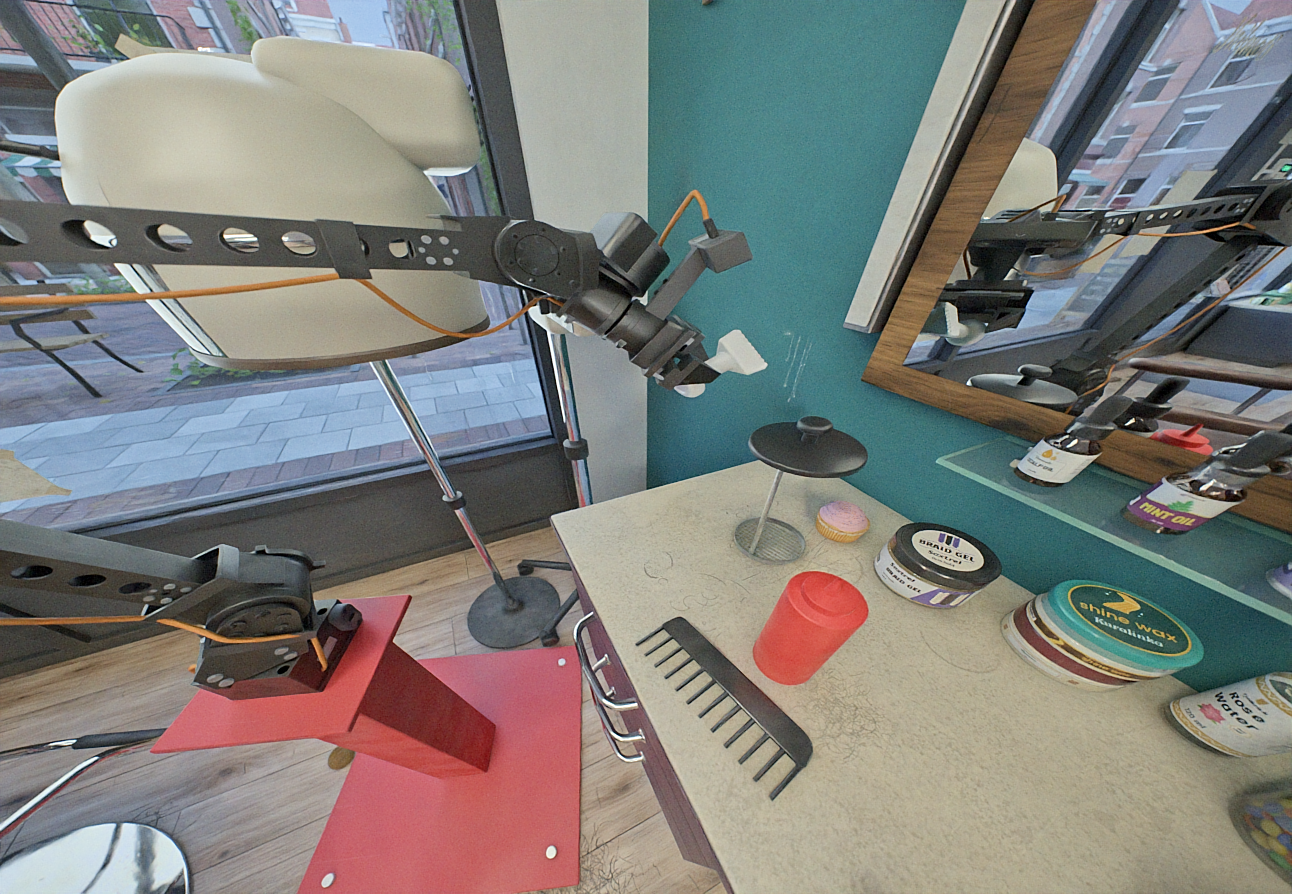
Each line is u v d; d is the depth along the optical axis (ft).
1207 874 0.835
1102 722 1.086
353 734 1.710
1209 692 1.013
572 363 3.485
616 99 2.401
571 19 2.106
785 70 1.626
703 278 2.578
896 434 1.739
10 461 2.551
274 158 1.059
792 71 1.602
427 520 4.181
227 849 2.449
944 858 0.860
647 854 2.410
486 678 3.307
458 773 2.641
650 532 1.757
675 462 4.009
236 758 2.865
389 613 1.635
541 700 3.151
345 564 4.134
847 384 1.875
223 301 1.180
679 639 1.296
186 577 1.036
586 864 2.376
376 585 4.204
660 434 4.109
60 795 2.690
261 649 1.192
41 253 0.613
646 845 2.444
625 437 4.363
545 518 4.865
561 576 4.282
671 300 1.203
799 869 0.848
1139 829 0.897
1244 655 1.058
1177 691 1.153
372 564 4.247
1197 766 0.997
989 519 1.515
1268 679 0.911
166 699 3.223
